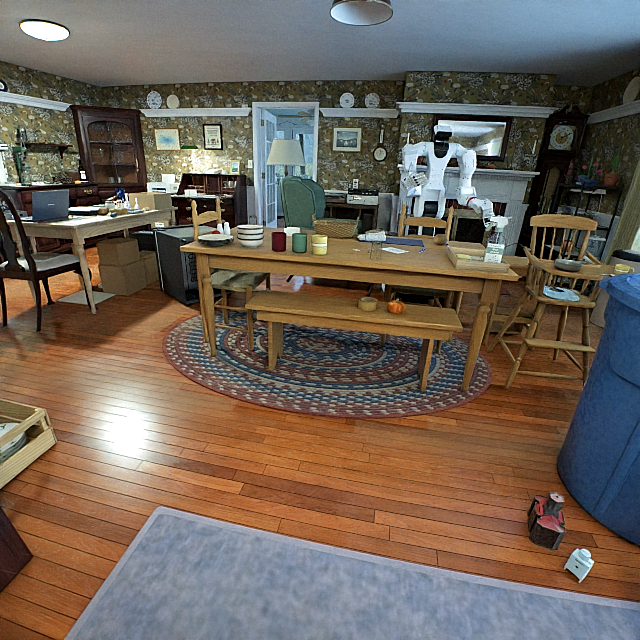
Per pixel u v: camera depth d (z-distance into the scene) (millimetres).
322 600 998
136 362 2197
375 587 1035
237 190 5156
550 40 2863
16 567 1001
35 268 2432
